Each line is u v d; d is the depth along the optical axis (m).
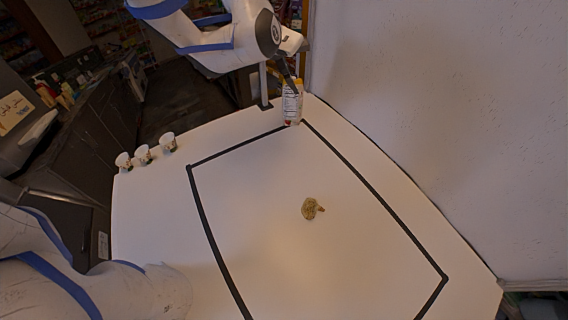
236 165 0.590
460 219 0.371
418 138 0.459
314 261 0.392
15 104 0.361
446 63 0.285
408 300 0.292
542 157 0.158
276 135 0.678
